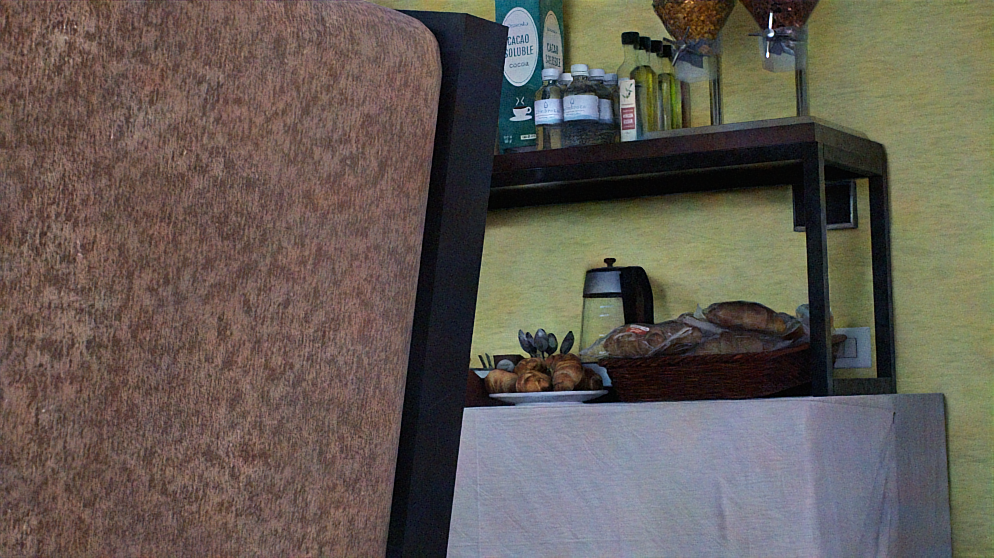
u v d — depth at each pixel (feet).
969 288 11.359
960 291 11.385
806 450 9.193
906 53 11.605
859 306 11.688
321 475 1.301
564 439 9.813
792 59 11.965
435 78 1.373
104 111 1.071
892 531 10.250
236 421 1.211
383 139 1.320
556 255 12.734
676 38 12.364
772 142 10.573
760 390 9.793
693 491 9.449
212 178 1.162
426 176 1.381
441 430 1.444
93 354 1.087
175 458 1.162
